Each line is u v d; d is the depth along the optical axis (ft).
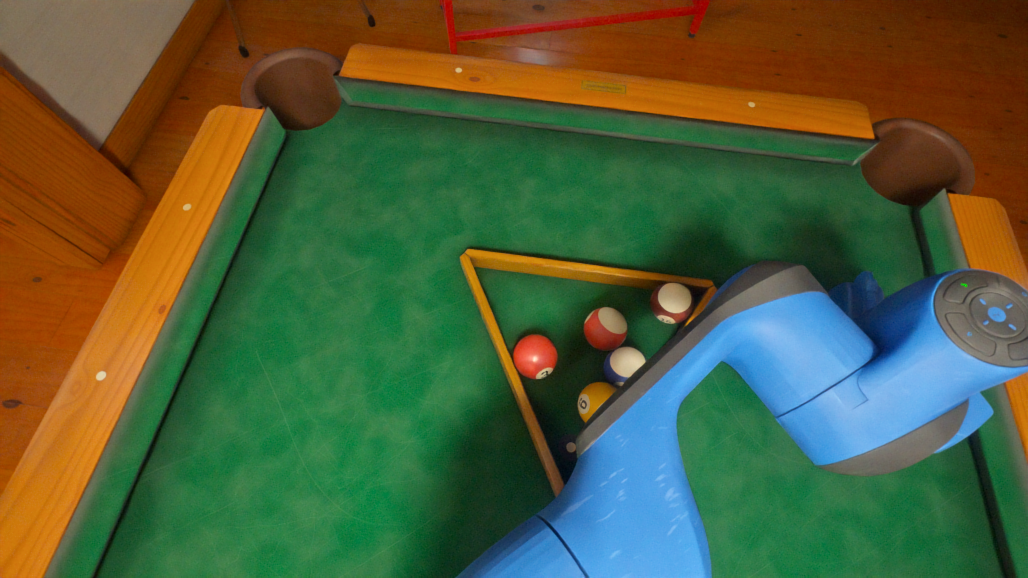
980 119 6.180
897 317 1.161
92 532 1.643
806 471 1.920
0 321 4.690
